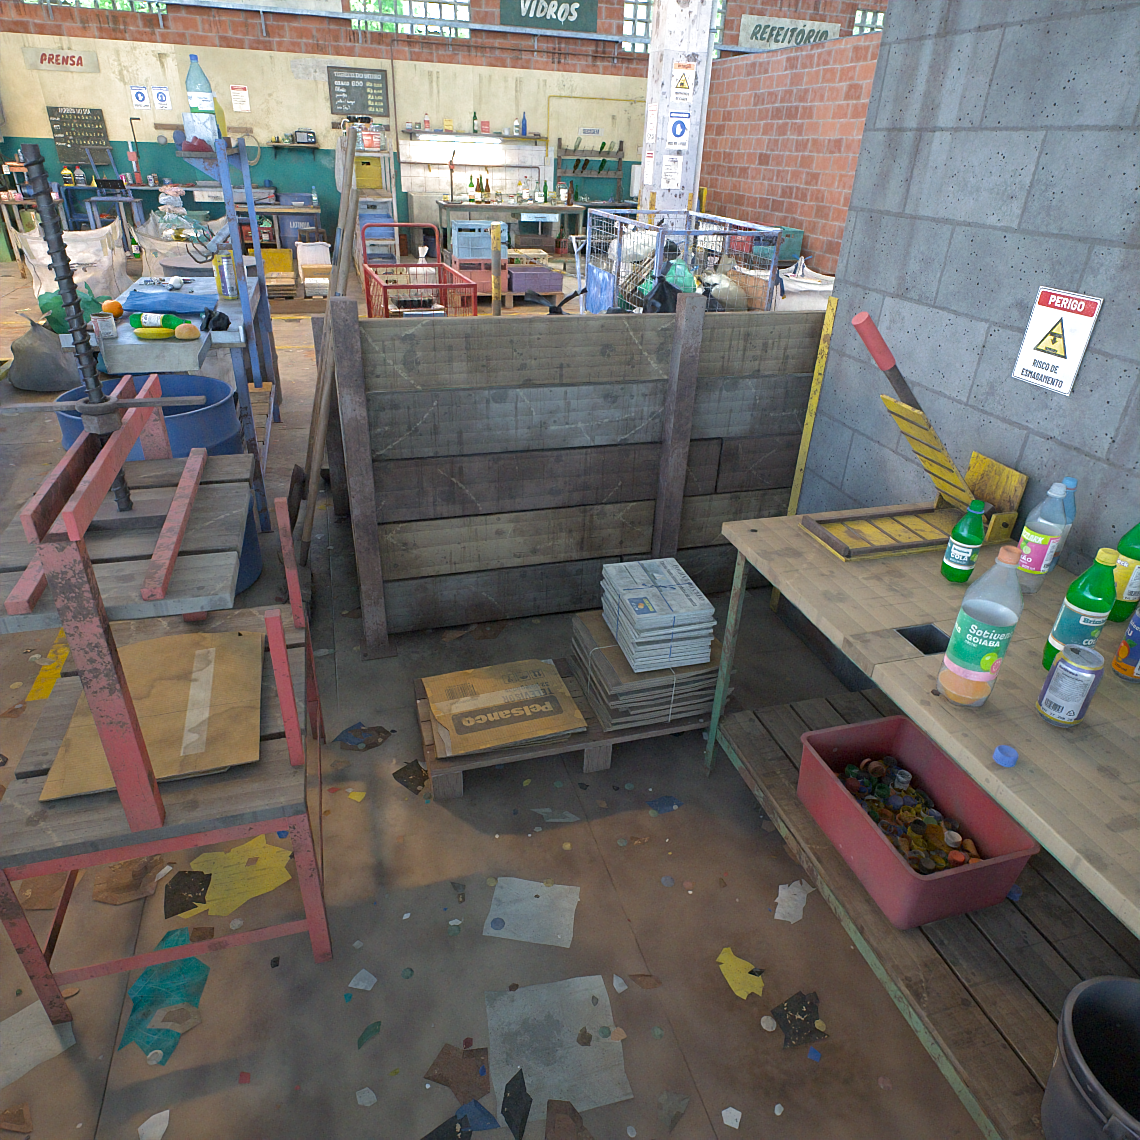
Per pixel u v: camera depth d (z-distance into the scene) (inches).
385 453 93.11
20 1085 54.66
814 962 65.39
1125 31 57.28
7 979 61.37
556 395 95.92
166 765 56.85
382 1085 55.59
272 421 181.53
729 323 98.06
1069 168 62.65
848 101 330.28
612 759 86.11
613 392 97.95
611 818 78.54
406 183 438.40
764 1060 58.16
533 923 67.55
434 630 107.33
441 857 73.44
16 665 96.77
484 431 95.43
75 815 53.26
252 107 401.66
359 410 87.01
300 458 162.11
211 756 57.83
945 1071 51.96
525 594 108.65
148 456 66.50
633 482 105.08
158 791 52.50
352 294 331.70
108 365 108.96
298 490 122.99
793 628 110.09
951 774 66.74
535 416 96.43
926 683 50.78
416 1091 55.33
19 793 54.81
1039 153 65.08
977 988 55.55
